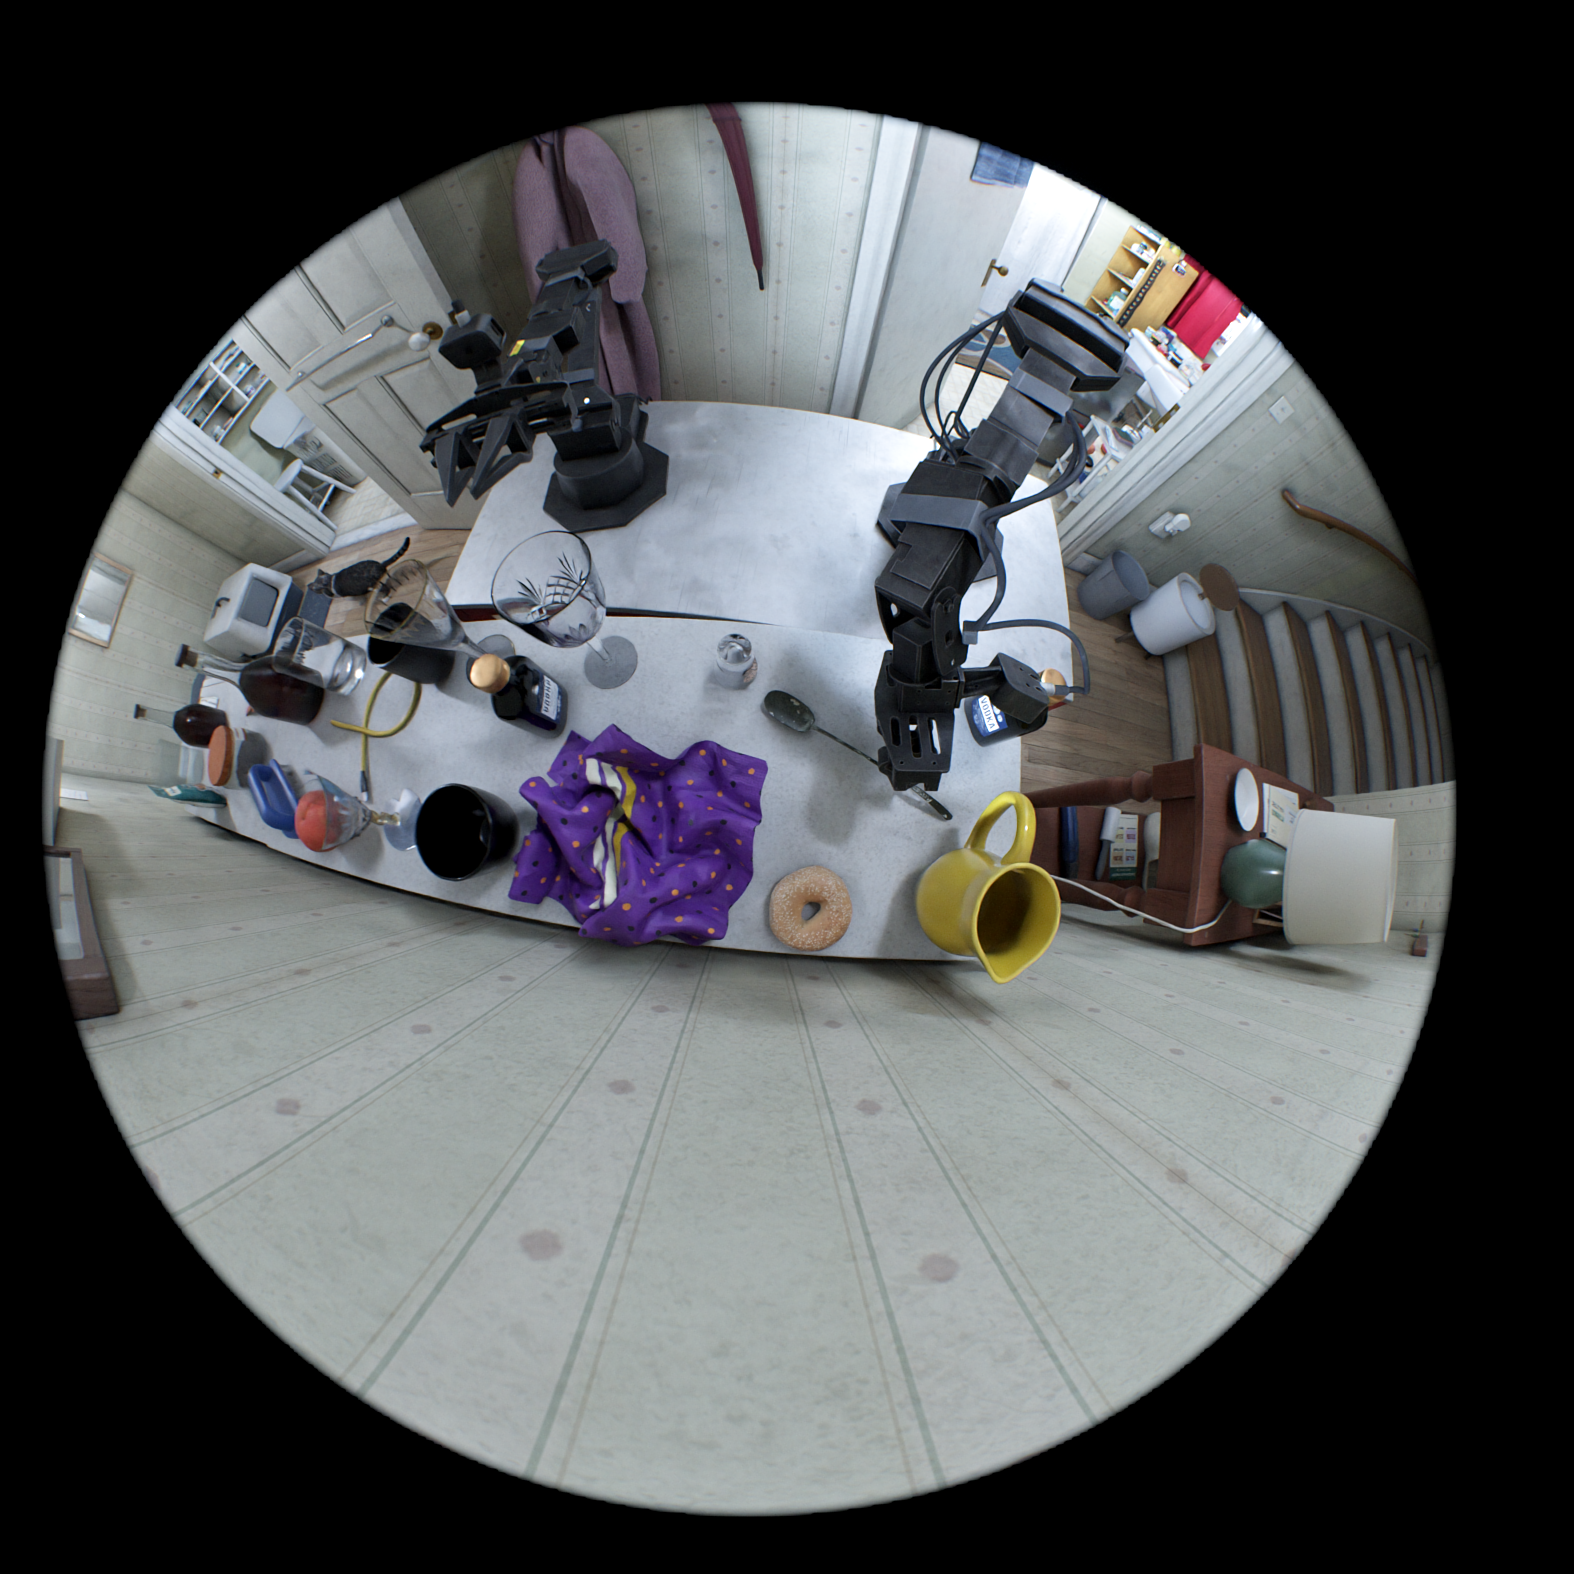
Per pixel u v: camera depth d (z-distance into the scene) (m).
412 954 0.297
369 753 0.449
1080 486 1.109
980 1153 0.144
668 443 0.563
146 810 0.344
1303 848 0.253
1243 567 0.765
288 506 0.924
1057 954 0.513
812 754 0.447
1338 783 0.634
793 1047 0.262
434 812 0.375
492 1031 0.218
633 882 0.363
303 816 0.374
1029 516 0.558
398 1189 0.081
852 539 0.552
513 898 0.382
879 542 0.552
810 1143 0.162
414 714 0.451
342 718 0.452
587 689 0.451
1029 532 0.556
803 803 0.445
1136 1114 0.140
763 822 0.444
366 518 1.316
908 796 0.445
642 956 0.426
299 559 1.241
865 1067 0.236
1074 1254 0.069
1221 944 0.469
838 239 0.331
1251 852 0.375
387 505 1.317
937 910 0.357
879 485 0.558
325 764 0.449
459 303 0.122
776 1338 0.060
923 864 0.442
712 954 0.464
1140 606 1.101
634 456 0.495
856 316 0.540
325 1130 0.087
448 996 0.245
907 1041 0.273
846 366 0.701
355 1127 0.098
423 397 0.580
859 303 0.500
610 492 0.517
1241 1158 0.064
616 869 0.405
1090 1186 0.102
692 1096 0.194
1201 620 0.948
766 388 0.820
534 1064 0.196
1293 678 0.780
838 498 0.556
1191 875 0.460
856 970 0.445
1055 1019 0.292
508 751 0.448
